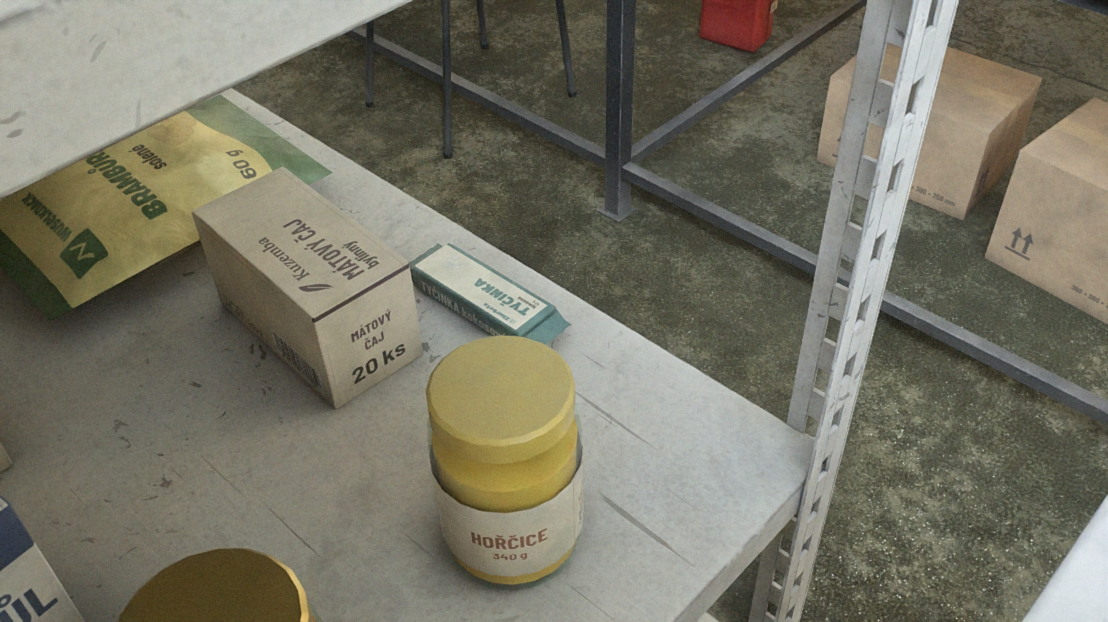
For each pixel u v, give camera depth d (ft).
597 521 1.809
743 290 7.750
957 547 6.115
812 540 2.048
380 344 2.000
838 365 1.639
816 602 5.878
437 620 1.679
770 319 7.523
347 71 10.130
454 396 1.518
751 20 9.953
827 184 8.656
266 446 1.947
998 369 6.572
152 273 2.309
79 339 2.164
